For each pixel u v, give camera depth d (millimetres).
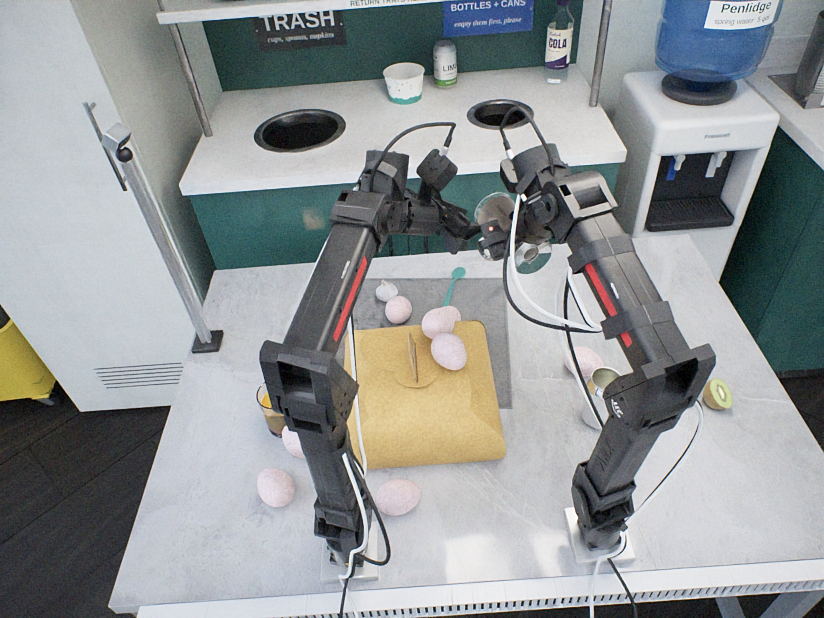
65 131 1437
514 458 1091
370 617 949
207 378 1280
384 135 1578
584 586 925
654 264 1452
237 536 1017
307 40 1751
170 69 1731
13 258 1691
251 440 1157
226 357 1321
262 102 1775
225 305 1445
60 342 1929
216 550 1002
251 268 1542
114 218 1612
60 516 1902
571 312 1352
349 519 868
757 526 972
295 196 1527
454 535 994
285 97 1790
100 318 1863
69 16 1262
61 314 1845
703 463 1059
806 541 949
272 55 1780
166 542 1018
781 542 951
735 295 1998
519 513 1014
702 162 1690
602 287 685
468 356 1129
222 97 1820
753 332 1903
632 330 649
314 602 934
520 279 1444
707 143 1529
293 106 1742
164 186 1633
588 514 888
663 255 1474
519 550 969
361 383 1100
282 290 1472
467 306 1387
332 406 687
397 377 1071
